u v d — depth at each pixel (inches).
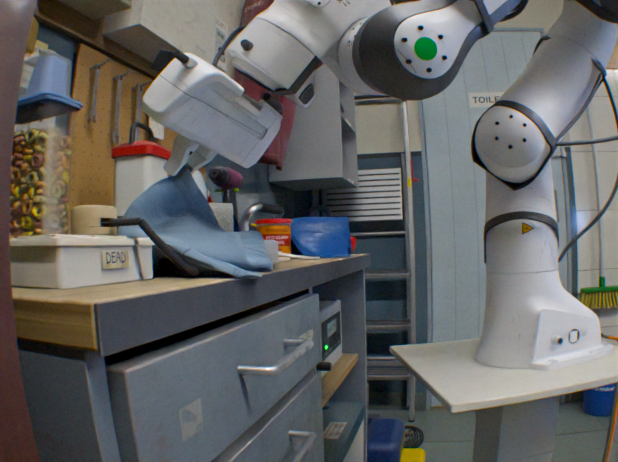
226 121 19.28
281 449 19.58
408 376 81.14
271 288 19.56
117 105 34.38
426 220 88.37
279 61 18.09
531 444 24.48
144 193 19.10
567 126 22.58
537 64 24.65
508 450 24.39
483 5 16.34
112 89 34.85
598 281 80.11
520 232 24.88
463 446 67.85
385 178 88.51
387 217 86.42
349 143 83.31
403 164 88.50
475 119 86.50
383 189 88.02
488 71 85.92
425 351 30.39
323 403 32.39
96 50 33.26
